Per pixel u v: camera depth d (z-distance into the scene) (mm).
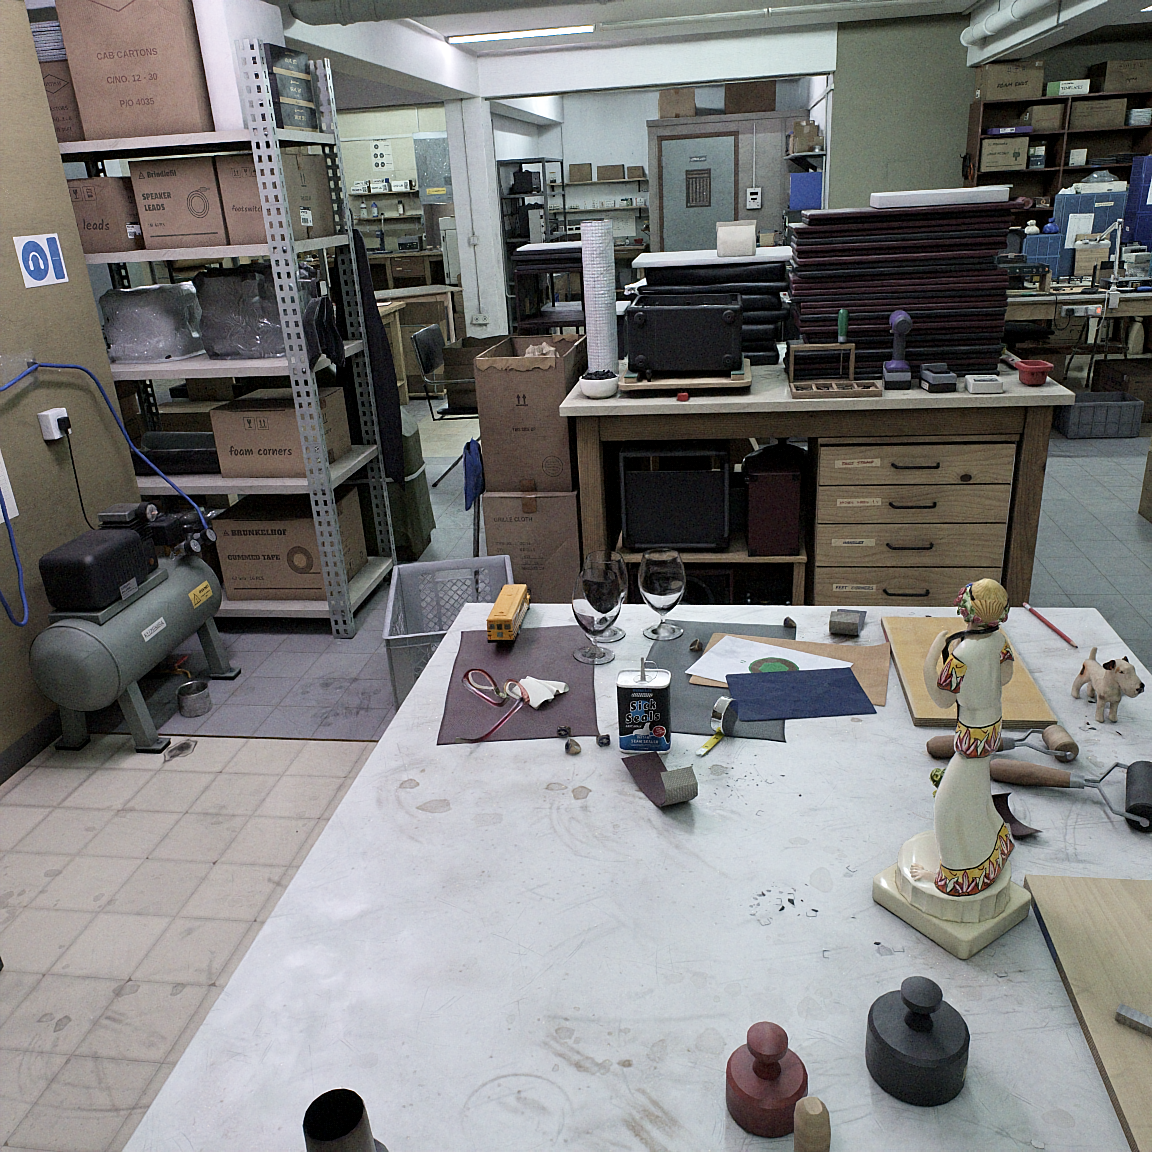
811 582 3156
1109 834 1129
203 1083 878
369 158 13268
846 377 2986
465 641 1708
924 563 2950
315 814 2683
